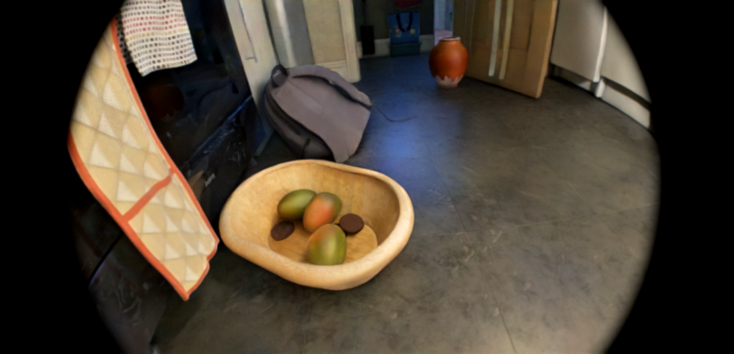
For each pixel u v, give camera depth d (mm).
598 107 1233
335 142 1016
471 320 494
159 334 517
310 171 778
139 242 360
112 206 319
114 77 313
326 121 1004
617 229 610
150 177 390
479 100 1424
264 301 577
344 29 1755
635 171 786
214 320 544
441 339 472
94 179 291
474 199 779
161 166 407
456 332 479
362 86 1865
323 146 1049
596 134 1013
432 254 636
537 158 916
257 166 1084
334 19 1732
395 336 488
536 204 730
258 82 1052
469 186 831
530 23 1241
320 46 1835
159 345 495
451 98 1488
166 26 436
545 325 460
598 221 644
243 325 532
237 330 523
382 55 2721
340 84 1078
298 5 1468
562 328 448
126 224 340
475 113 1286
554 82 1593
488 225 690
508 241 638
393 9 2473
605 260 546
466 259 612
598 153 899
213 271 658
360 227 692
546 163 885
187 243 454
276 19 1187
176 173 460
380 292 569
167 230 409
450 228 697
